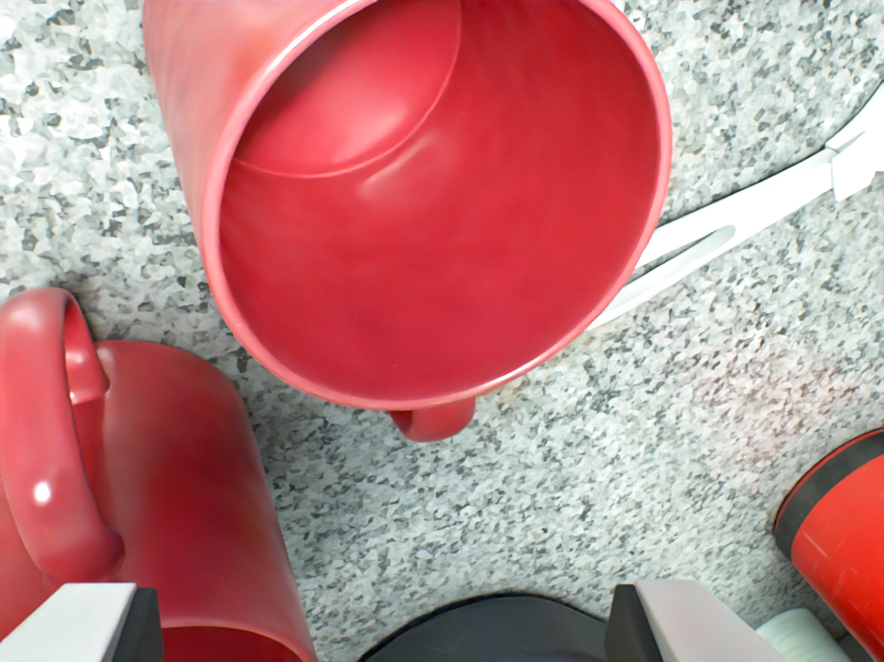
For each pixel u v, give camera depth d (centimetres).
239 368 26.1
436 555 35.1
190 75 13.7
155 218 22.3
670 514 39.9
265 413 27.5
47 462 16.0
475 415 31.1
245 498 21.3
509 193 19.4
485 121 20.9
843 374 38.4
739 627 7.9
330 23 11.3
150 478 19.9
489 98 20.8
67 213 21.4
